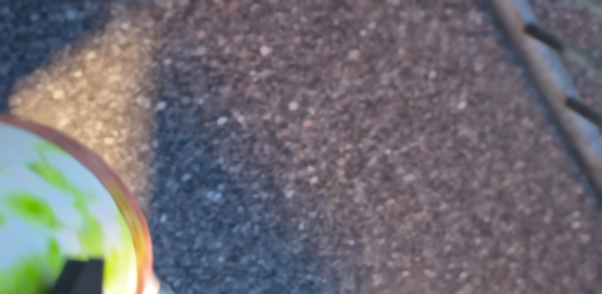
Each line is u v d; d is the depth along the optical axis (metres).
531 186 1.821
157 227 1.594
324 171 1.654
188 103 1.515
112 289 0.168
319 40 1.542
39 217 0.158
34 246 0.153
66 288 0.145
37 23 1.383
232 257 1.669
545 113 1.756
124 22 1.424
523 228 1.861
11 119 0.178
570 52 1.409
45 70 1.417
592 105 1.784
